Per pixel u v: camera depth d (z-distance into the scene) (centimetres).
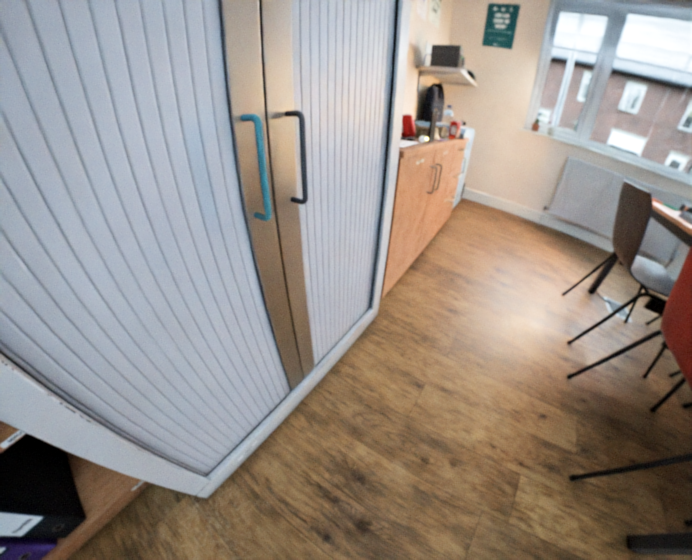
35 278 16.5
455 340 105.1
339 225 65.3
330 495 57.5
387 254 101.1
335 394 85.1
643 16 87.2
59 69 12.2
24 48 9.5
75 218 18.5
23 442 34.4
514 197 228.9
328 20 33.5
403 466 64.3
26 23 8.9
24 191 13.6
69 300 20.1
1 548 19.5
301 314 64.4
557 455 60.1
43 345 18.2
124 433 30.1
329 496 57.2
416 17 125.0
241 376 53.2
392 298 127.2
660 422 59.4
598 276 124.3
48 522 27.5
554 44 135.8
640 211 64.9
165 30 17.6
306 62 34.9
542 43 145.3
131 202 23.4
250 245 42.9
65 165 16.0
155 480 35.4
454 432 72.3
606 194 162.1
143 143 21.9
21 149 12.3
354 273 83.9
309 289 64.5
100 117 17.0
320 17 31.9
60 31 10.9
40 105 12.3
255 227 41.3
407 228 109.4
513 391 82.7
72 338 21.1
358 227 74.1
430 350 101.1
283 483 59.5
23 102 11.1
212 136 28.8
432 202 131.6
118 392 28.1
